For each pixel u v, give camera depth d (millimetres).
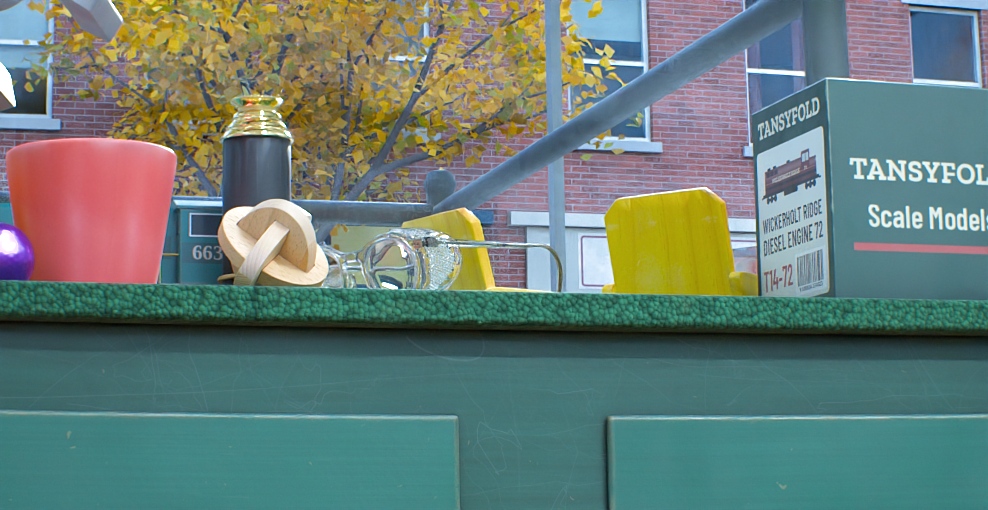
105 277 1295
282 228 1267
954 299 1376
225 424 1223
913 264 1370
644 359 1309
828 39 2306
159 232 1326
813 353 1342
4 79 1382
